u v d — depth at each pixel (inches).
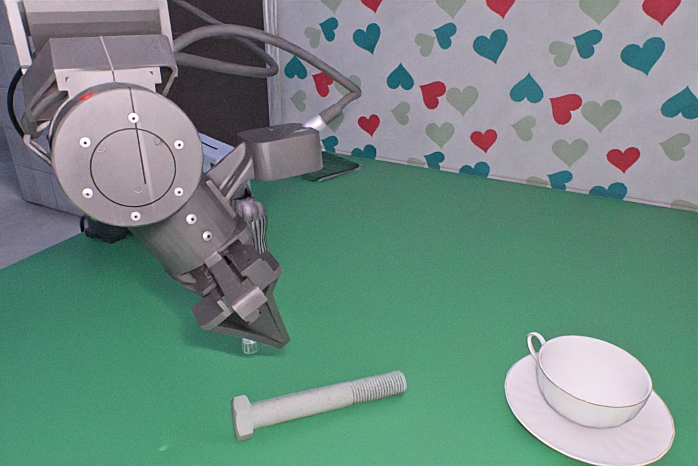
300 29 39.68
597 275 25.44
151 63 9.81
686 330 21.53
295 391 18.19
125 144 8.84
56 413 17.20
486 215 31.71
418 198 34.03
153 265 25.95
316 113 41.95
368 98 39.40
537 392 17.93
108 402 17.65
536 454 15.88
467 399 17.92
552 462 15.62
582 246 28.16
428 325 21.69
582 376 18.09
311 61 13.31
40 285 24.21
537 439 16.40
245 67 12.66
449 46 35.23
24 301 23.02
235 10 65.63
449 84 36.24
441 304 23.08
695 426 16.92
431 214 31.77
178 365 19.35
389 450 15.97
